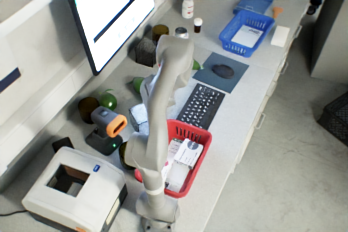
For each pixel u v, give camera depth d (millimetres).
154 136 625
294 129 2419
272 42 1573
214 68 1449
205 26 1675
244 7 1757
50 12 1036
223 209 2038
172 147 1212
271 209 2036
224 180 1131
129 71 1472
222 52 1548
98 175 956
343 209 2033
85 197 914
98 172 961
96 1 980
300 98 2609
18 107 1061
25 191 1110
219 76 1444
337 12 2330
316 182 2149
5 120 1030
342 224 1974
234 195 2096
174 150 1203
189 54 698
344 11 2277
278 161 2250
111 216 997
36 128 1106
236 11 1719
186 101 1334
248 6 1698
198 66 1451
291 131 2407
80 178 1105
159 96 642
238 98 1366
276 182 2151
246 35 1620
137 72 1467
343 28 2366
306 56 2920
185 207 1071
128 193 1103
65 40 1147
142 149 635
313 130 2412
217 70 1435
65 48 1162
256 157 2271
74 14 921
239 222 1986
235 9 1713
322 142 2345
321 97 2614
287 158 2264
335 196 2087
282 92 2650
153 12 1547
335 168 2213
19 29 951
